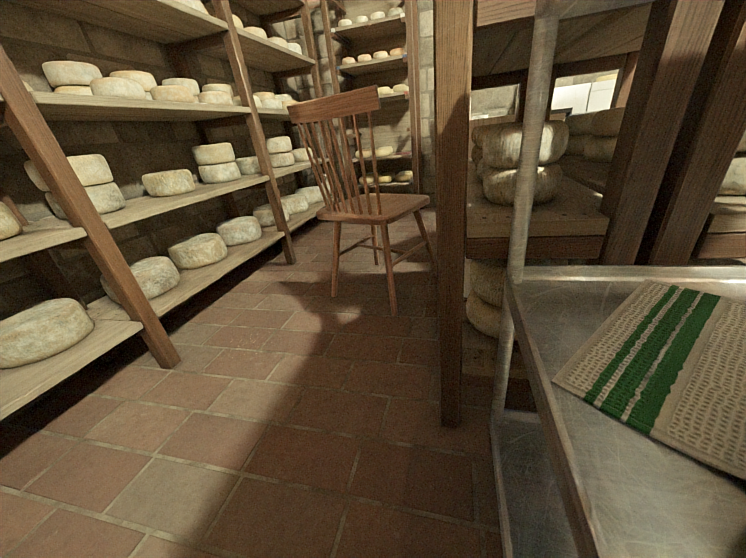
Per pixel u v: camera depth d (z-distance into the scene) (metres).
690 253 0.459
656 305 0.375
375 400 0.898
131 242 1.335
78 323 0.915
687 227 0.443
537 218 0.496
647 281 0.425
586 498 0.183
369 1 2.256
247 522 0.646
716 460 0.210
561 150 0.521
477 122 1.485
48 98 0.776
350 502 0.659
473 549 0.565
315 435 0.814
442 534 0.590
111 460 0.815
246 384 1.016
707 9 0.338
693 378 0.274
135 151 1.345
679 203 0.432
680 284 0.416
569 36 0.703
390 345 1.118
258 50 1.718
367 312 1.340
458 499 0.641
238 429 0.858
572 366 0.301
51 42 1.071
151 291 1.137
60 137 1.094
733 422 0.235
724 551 0.173
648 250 0.483
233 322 1.384
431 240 2.084
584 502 0.181
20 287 1.001
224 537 0.626
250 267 1.987
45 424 0.955
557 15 0.312
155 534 0.646
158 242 1.454
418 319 1.249
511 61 0.935
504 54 0.814
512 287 0.414
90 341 0.927
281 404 0.922
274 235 1.770
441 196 0.504
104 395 1.045
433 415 0.831
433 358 1.032
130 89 1.009
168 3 1.087
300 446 0.790
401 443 0.769
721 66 0.360
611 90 1.933
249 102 1.510
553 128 0.498
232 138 1.921
